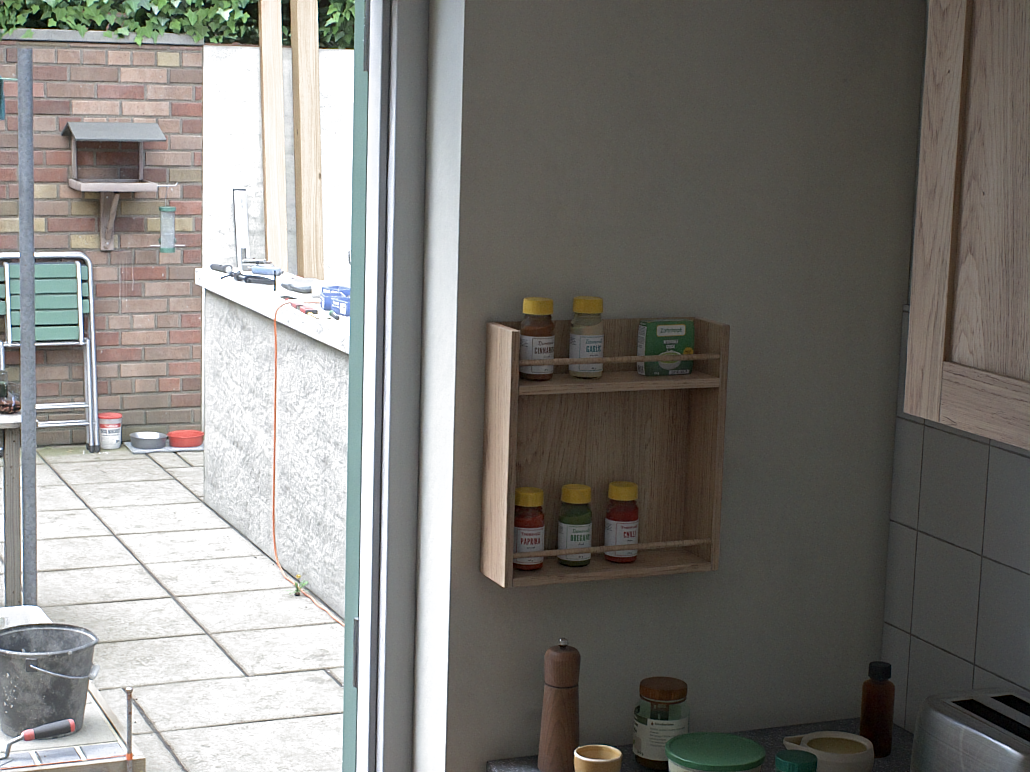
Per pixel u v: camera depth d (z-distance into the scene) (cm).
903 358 285.2
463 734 269.0
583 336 259.6
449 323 261.0
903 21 277.5
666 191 267.5
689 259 270.5
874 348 284.4
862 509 288.1
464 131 254.9
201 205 939.8
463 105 254.3
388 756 278.6
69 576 706.7
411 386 271.0
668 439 273.0
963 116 219.3
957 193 220.6
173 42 921.0
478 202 257.3
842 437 284.7
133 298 934.8
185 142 932.0
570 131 260.6
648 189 266.4
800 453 282.4
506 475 255.8
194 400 953.8
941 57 221.5
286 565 722.3
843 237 279.4
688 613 279.6
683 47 265.0
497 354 257.0
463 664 267.3
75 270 914.3
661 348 264.9
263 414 742.7
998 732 229.5
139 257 932.3
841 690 291.8
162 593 687.7
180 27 930.0
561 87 259.1
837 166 277.1
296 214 947.0
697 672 281.7
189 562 730.0
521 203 259.6
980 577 270.5
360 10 274.6
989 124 215.4
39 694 501.4
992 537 267.7
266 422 739.7
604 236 265.0
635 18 261.6
